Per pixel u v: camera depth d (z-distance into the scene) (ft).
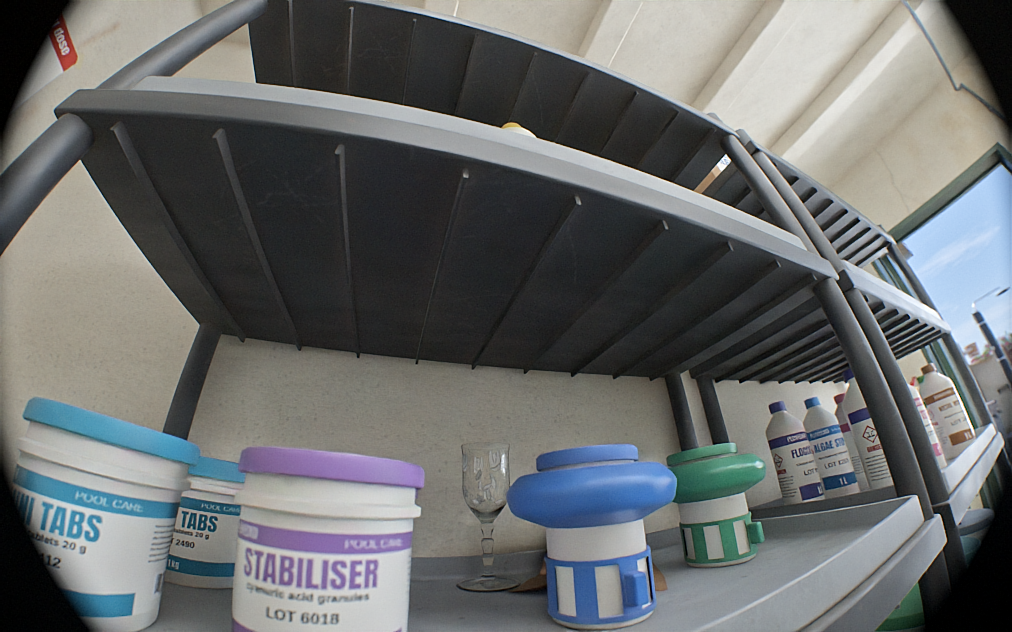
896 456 0.929
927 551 0.638
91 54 1.676
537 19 3.530
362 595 0.505
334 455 0.588
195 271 1.110
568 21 3.547
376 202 0.955
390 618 0.529
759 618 0.454
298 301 1.379
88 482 0.407
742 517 1.139
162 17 2.312
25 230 1.382
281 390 1.640
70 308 1.348
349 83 1.698
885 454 0.985
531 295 1.411
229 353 1.631
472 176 0.899
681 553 1.471
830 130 4.531
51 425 0.390
